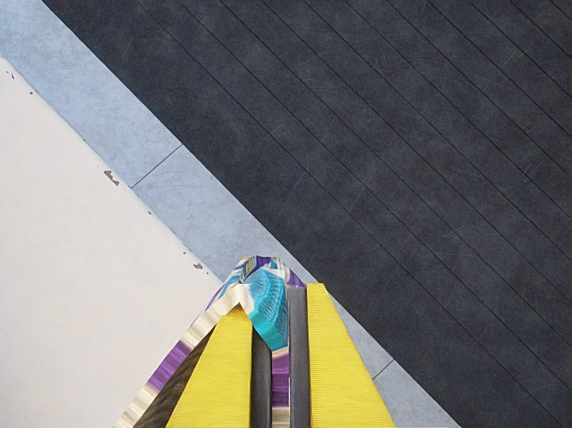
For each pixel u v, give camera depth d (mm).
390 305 1459
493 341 1449
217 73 1516
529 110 1524
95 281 518
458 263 1471
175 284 519
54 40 1531
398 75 1526
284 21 1537
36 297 515
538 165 1507
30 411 504
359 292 1464
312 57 1528
